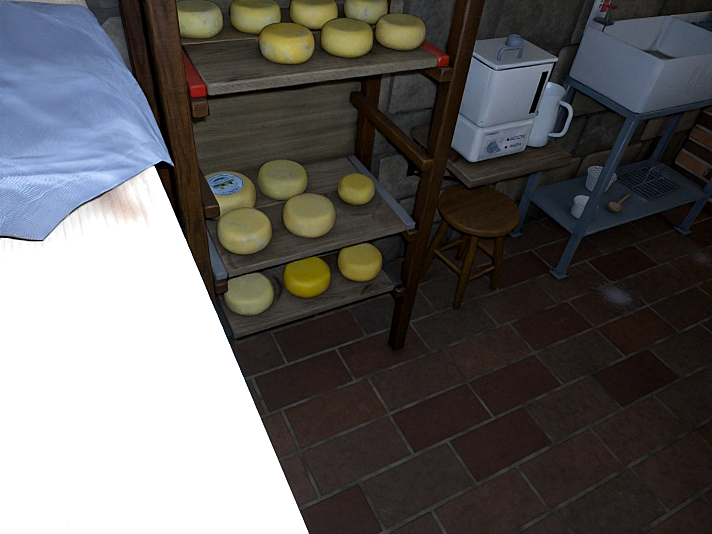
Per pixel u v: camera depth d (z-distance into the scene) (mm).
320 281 1430
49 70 263
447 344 1798
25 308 156
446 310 1917
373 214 1401
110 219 189
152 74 1170
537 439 1558
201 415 135
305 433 1508
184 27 1019
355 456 1470
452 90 1142
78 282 165
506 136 1510
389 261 2089
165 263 175
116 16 1113
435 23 1478
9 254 172
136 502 118
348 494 1390
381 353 1744
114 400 136
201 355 149
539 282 2069
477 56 1375
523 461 1503
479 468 1474
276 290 1470
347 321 1835
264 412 1548
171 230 188
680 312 2011
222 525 116
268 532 116
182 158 952
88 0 1069
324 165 1559
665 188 2259
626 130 1672
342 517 1345
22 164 195
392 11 1394
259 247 1231
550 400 1664
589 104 2027
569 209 2079
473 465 1479
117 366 144
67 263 171
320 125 1515
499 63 1339
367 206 1425
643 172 2331
